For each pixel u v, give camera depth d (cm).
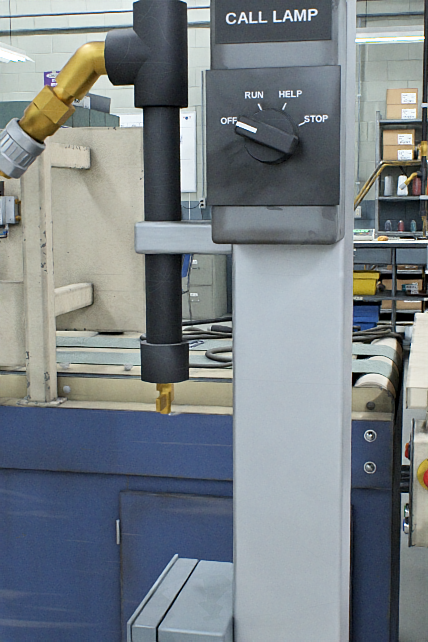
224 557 194.9
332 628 53.1
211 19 45.3
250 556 53.6
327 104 44.5
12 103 558.8
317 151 44.9
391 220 1023.0
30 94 1089.0
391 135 978.7
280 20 44.6
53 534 204.4
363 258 753.0
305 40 44.5
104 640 205.0
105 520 201.5
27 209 195.9
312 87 44.6
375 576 190.8
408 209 1017.9
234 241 46.4
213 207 46.4
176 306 55.1
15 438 201.8
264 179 45.6
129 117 1066.6
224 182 46.0
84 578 204.2
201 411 193.9
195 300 1013.7
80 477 201.4
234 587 54.1
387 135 979.5
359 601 192.2
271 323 51.6
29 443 201.2
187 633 52.7
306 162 45.1
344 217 49.5
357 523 190.2
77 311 228.7
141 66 53.0
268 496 52.9
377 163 972.7
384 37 862.6
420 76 998.4
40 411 199.8
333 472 52.0
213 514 194.2
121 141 221.3
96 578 203.6
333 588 52.8
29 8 1076.6
